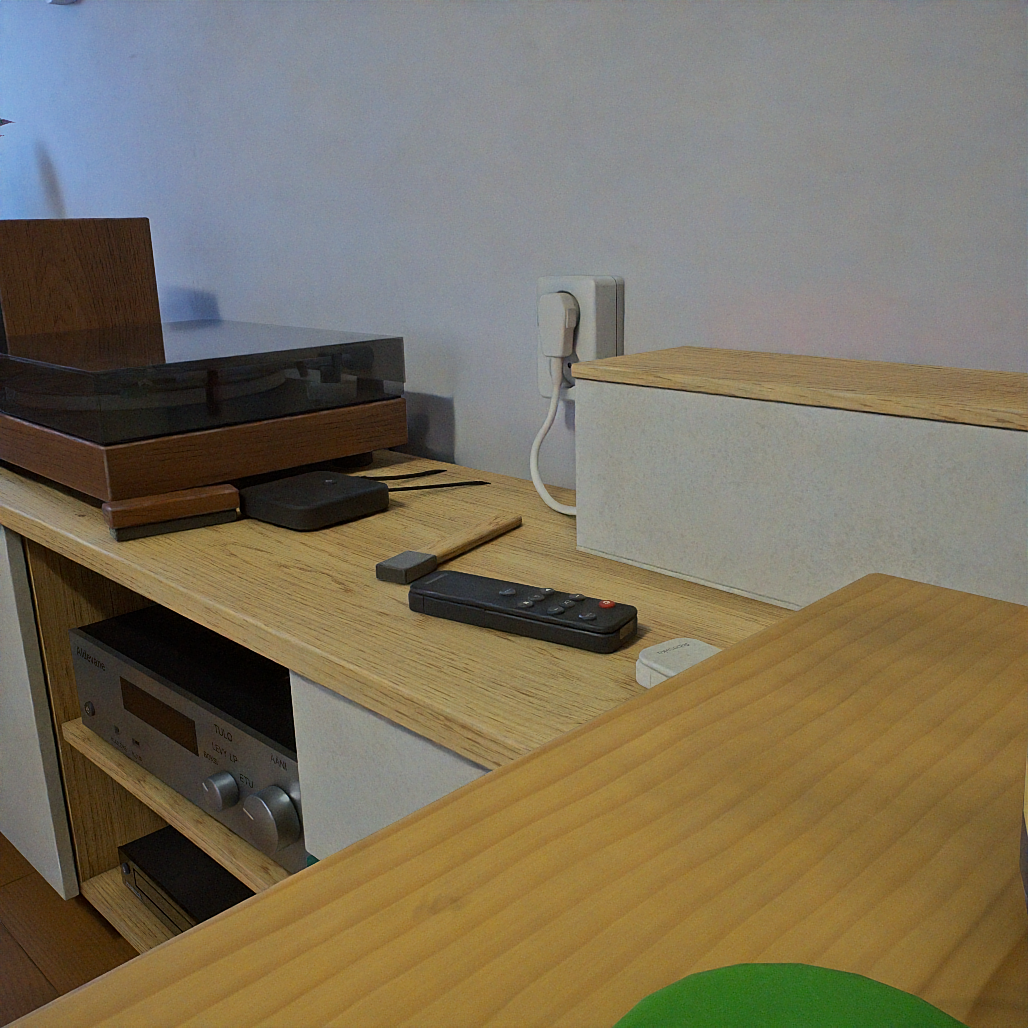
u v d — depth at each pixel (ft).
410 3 3.542
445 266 3.696
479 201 3.506
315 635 2.117
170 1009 0.475
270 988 0.487
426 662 1.972
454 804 0.638
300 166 4.189
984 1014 0.460
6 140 6.258
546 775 0.669
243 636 2.252
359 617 2.210
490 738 1.702
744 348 2.887
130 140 5.155
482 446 3.757
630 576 2.422
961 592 0.974
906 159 2.461
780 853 0.580
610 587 2.353
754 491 2.194
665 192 2.965
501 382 3.616
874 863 0.569
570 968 0.495
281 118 4.212
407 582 2.400
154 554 2.682
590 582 2.389
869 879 0.555
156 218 5.133
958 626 0.893
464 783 1.825
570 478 3.475
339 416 3.416
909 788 0.643
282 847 2.563
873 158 2.517
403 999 0.478
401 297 3.907
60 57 5.512
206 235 4.826
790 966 0.408
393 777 1.988
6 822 4.090
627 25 2.938
